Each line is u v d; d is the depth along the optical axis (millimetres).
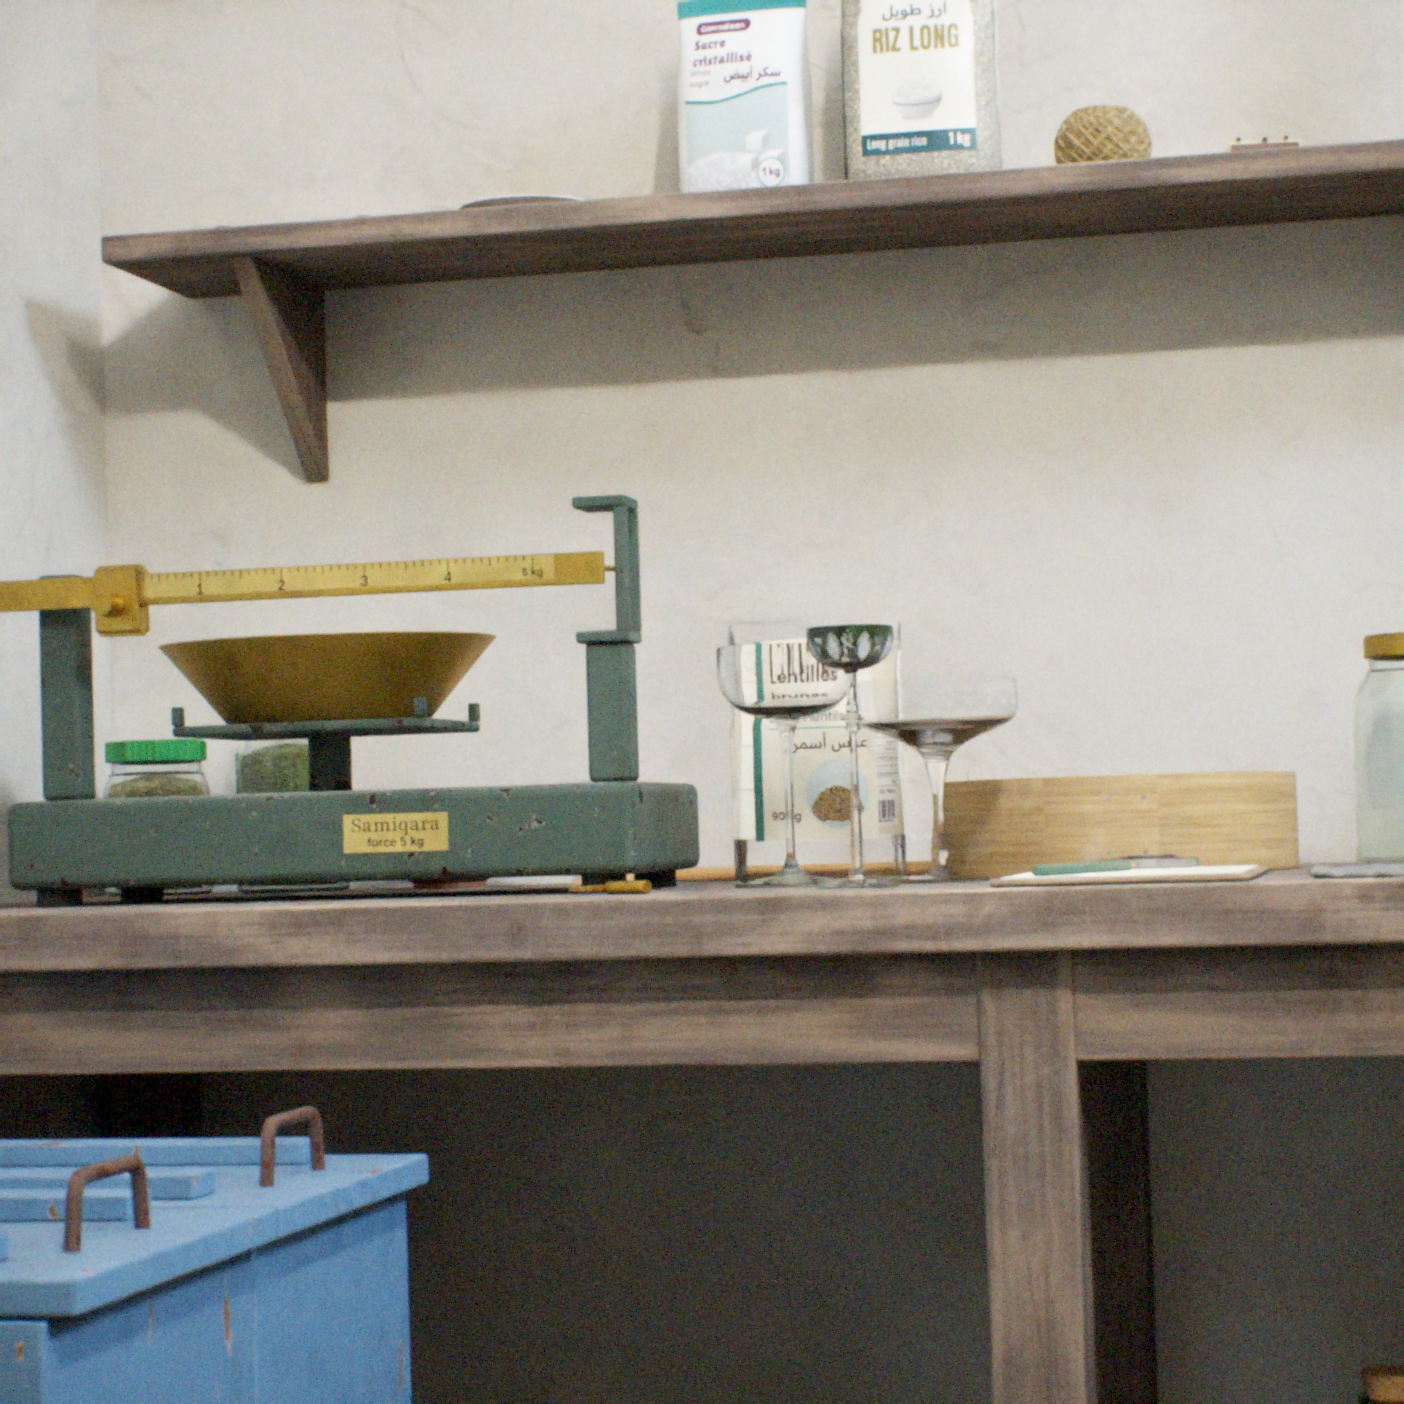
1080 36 2528
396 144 2651
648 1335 2573
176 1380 1645
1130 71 2518
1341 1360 2452
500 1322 2600
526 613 2614
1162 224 2473
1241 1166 2473
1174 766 2494
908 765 2540
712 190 2396
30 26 2582
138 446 2693
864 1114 2539
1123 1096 2416
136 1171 1665
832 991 2011
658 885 2305
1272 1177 2468
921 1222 2527
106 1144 2005
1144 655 2502
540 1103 2598
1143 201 2378
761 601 2571
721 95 2470
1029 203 2372
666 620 2587
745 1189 2559
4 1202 1722
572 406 2610
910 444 2548
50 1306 1492
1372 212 2450
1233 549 2489
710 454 2584
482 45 2637
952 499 2539
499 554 2620
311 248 2466
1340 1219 2456
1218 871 1963
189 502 2681
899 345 2552
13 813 2245
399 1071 2626
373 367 2649
